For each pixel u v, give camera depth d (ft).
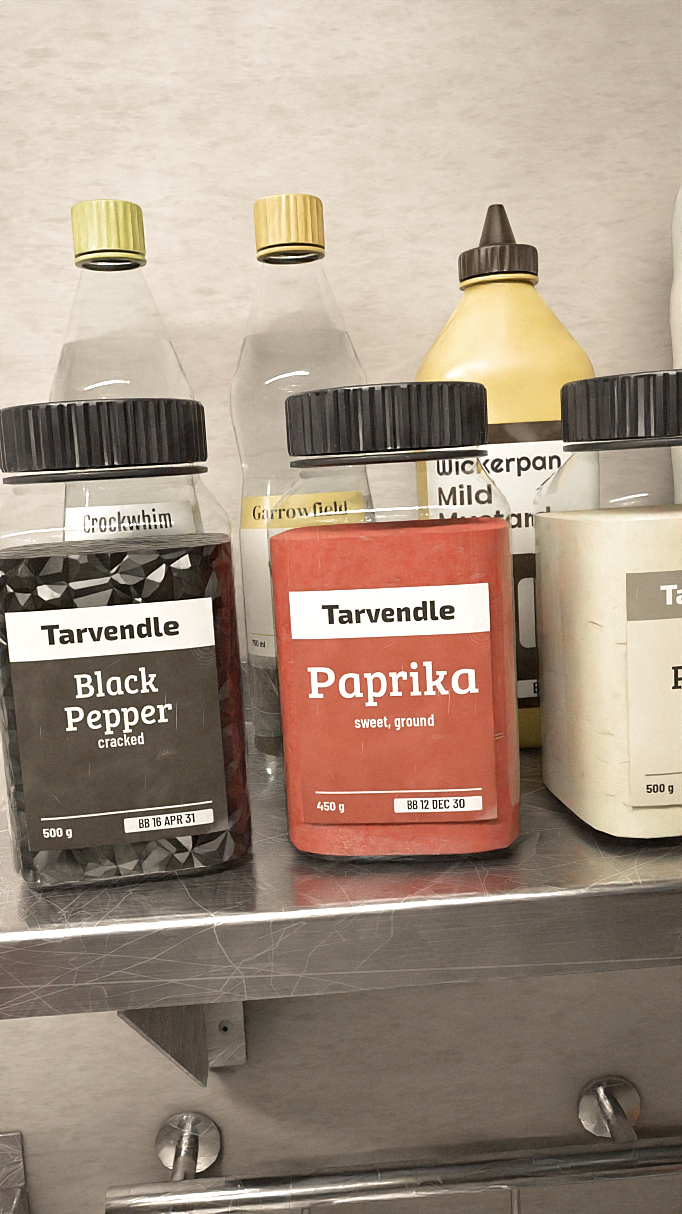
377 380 1.845
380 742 1.142
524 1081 2.042
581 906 1.087
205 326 1.817
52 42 1.742
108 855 1.139
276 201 1.523
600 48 1.789
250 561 1.574
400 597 1.117
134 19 1.744
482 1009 2.017
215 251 1.801
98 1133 2.010
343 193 1.799
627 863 1.142
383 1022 2.010
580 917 1.089
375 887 1.117
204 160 1.780
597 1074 2.048
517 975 1.094
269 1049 2.005
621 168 1.818
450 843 1.153
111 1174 2.023
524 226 1.822
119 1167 2.022
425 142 1.795
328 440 1.146
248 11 1.752
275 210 1.525
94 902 1.121
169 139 1.772
